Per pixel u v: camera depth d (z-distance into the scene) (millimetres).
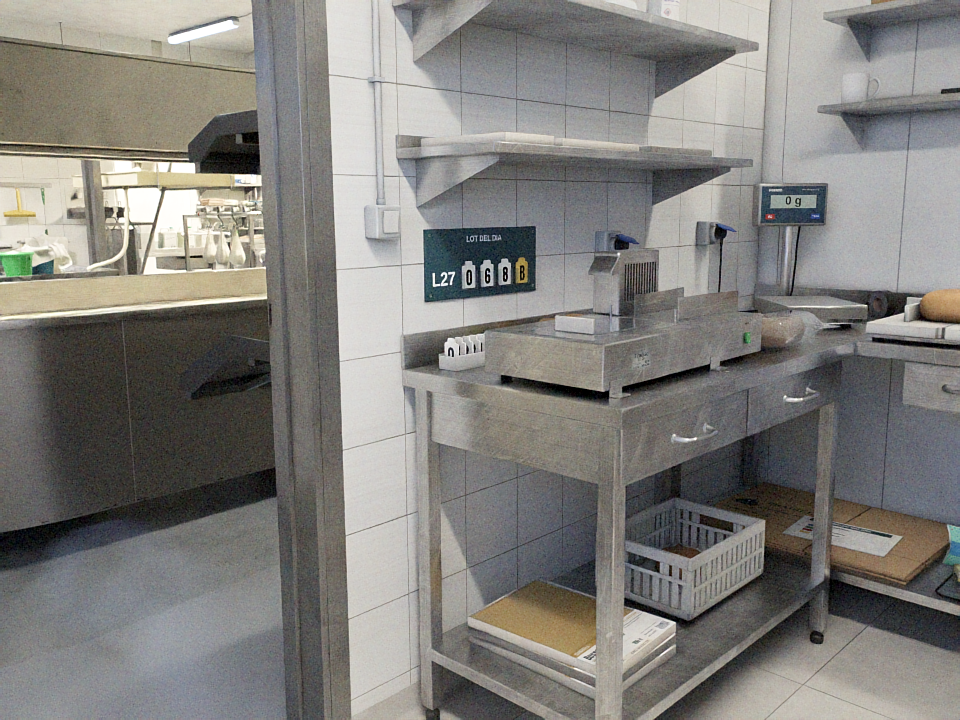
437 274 2075
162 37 11166
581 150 1948
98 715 2204
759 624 2223
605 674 1737
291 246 1839
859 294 3005
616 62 2504
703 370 1985
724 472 3262
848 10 2699
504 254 2238
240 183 12195
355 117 1863
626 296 2138
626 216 2625
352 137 1863
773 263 3218
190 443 3499
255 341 2195
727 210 3062
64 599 2858
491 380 1887
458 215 2115
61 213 7799
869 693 2277
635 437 1687
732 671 2382
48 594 2897
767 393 2083
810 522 2857
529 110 2259
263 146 1863
